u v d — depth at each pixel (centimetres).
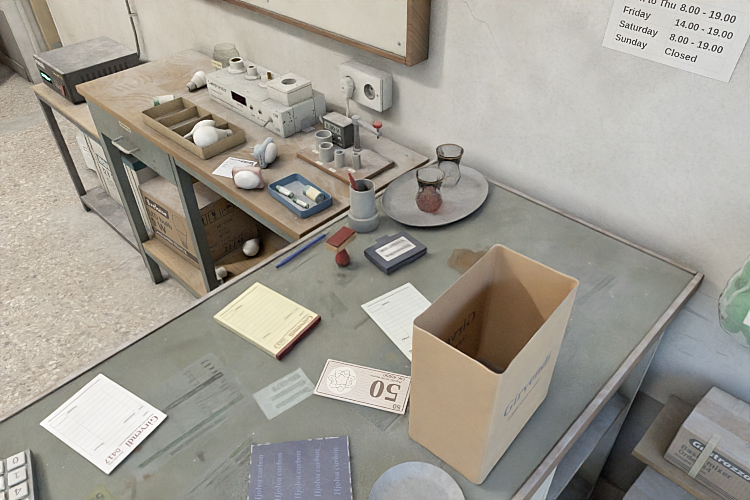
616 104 103.0
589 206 117.2
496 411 64.2
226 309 98.4
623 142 105.5
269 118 150.3
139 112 164.4
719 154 94.6
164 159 157.3
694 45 89.6
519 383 67.8
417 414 75.1
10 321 218.1
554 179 120.2
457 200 123.1
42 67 224.4
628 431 139.8
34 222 266.6
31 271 240.0
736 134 91.4
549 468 76.6
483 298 81.1
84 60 220.9
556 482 114.2
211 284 183.6
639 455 114.5
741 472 101.1
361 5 128.7
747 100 88.1
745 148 91.4
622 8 94.5
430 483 74.4
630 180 108.0
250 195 130.6
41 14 365.3
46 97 225.3
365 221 113.8
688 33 89.4
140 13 222.6
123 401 85.5
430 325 70.0
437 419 72.4
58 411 84.5
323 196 126.4
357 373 88.4
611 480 153.0
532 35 108.4
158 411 84.0
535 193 125.6
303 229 120.3
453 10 118.4
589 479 152.7
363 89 143.4
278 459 77.6
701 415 107.0
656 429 118.3
